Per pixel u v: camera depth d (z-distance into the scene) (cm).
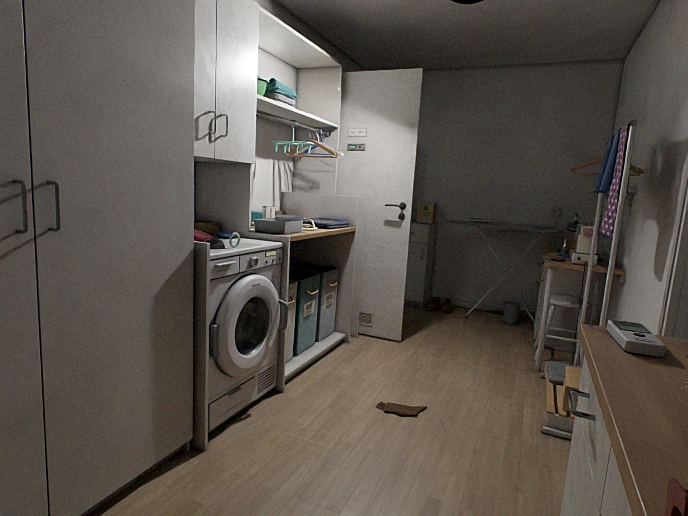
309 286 282.9
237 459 182.9
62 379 129.3
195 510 153.2
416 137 313.8
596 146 393.2
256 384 225.9
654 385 65.5
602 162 240.1
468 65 422.1
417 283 441.5
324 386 255.3
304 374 270.0
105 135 132.9
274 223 238.9
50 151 118.6
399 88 314.6
